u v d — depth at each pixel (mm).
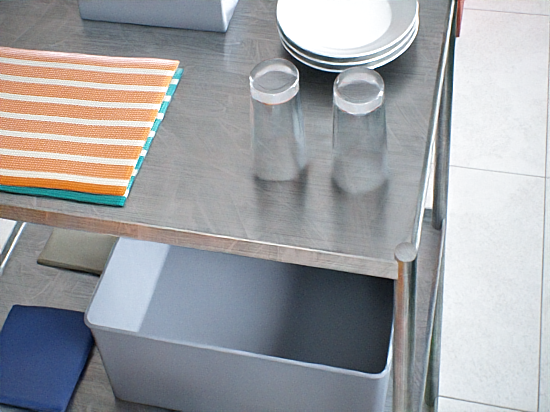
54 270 1547
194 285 1497
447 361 2010
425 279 1470
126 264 1406
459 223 2270
